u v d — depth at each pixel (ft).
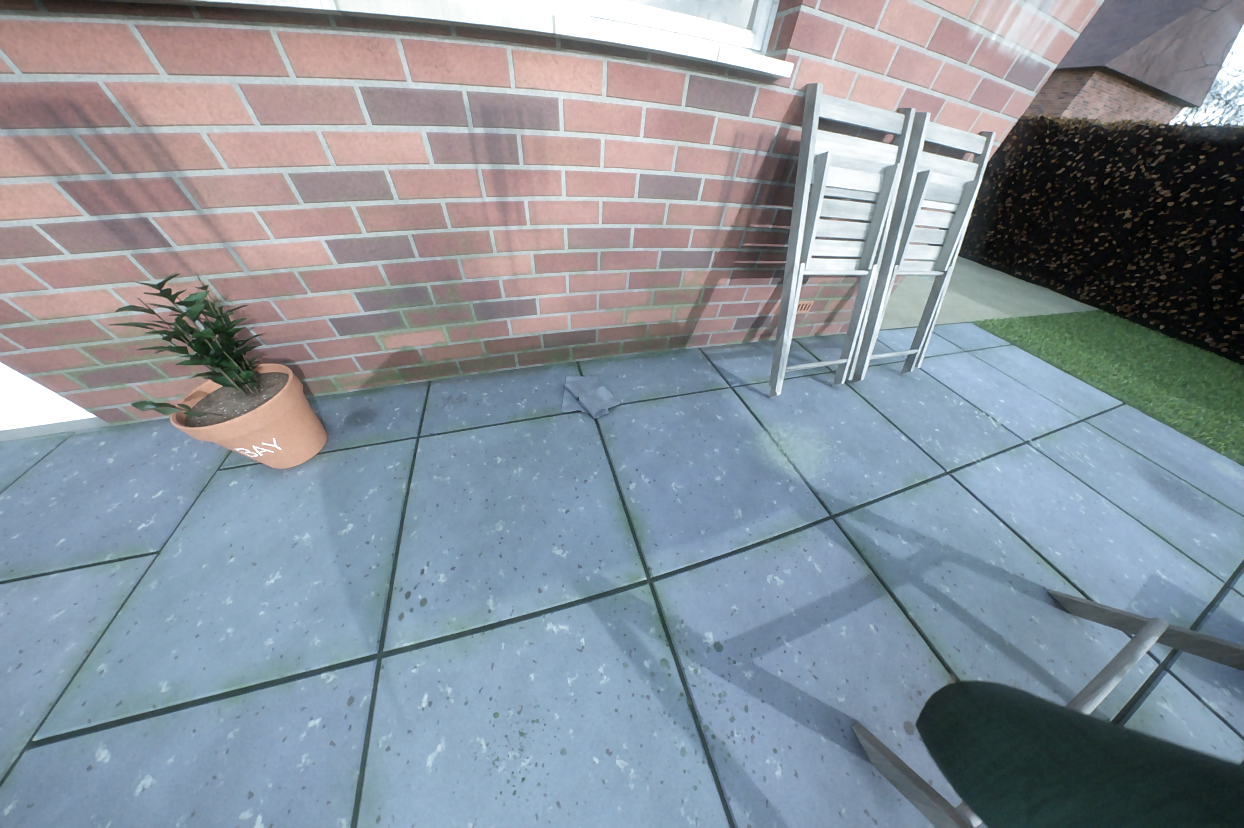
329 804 1.346
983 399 4.270
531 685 1.768
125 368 2.527
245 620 1.837
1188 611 2.220
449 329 3.294
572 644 1.938
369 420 3.159
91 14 1.311
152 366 2.592
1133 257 7.770
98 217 1.828
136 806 1.256
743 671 1.880
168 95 1.582
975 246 11.073
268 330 2.712
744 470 3.041
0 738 1.337
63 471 2.434
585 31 1.845
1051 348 5.800
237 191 1.983
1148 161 7.216
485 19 1.690
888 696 1.801
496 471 2.842
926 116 2.788
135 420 2.888
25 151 1.532
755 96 2.463
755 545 2.517
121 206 1.832
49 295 2.009
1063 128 8.553
